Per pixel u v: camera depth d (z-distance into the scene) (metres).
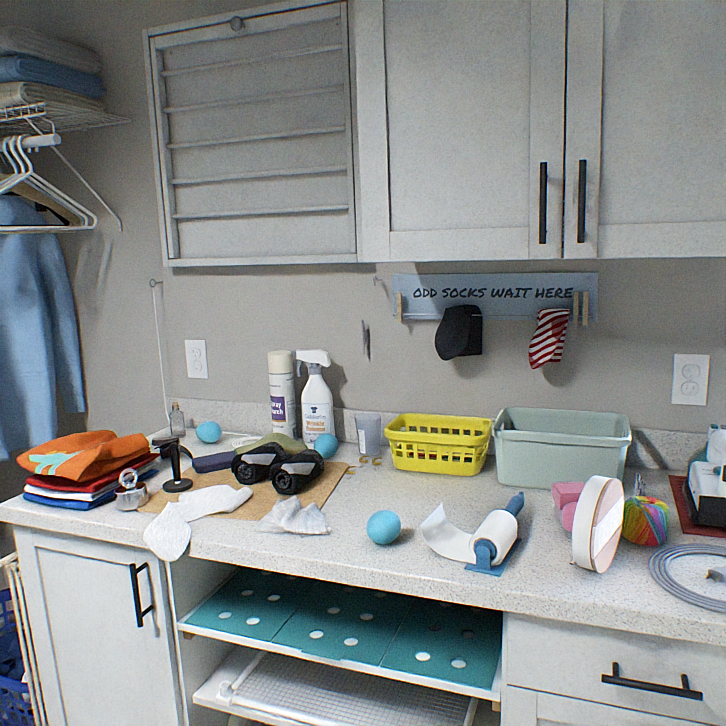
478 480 1.381
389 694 1.317
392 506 1.265
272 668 1.400
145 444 1.439
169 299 1.809
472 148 1.125
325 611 1.289
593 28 1.011
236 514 1.244
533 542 1.096
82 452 1.309
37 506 1.322
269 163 1.599
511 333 1.482
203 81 1.618
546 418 1.450
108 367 1.943
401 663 1.122
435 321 1.542
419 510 1.242
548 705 0.994
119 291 1.868
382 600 1.321
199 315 1.784
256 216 1.642
